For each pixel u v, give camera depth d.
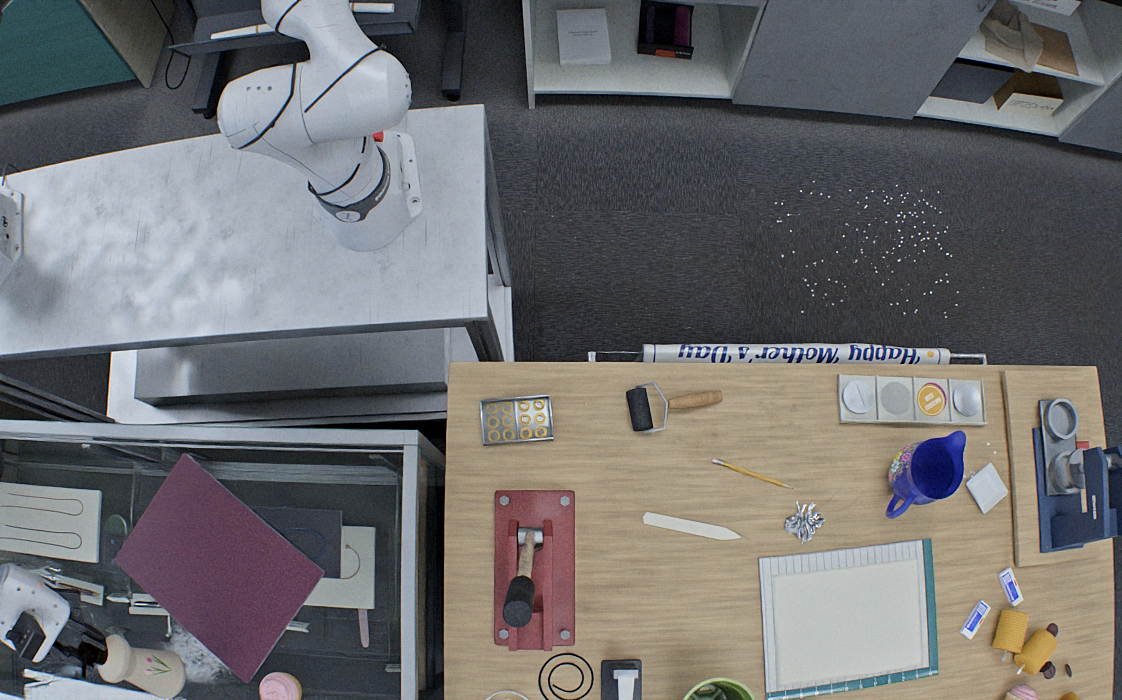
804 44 1.957
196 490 1.098
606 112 2.363
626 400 1.230
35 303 1.193
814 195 2.311
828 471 1.208
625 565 1.170
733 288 2.232
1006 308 2.241
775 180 2.319
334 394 1.960
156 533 1.080
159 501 1.092
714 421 1.224
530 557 0.873
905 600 1.153
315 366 1.899
